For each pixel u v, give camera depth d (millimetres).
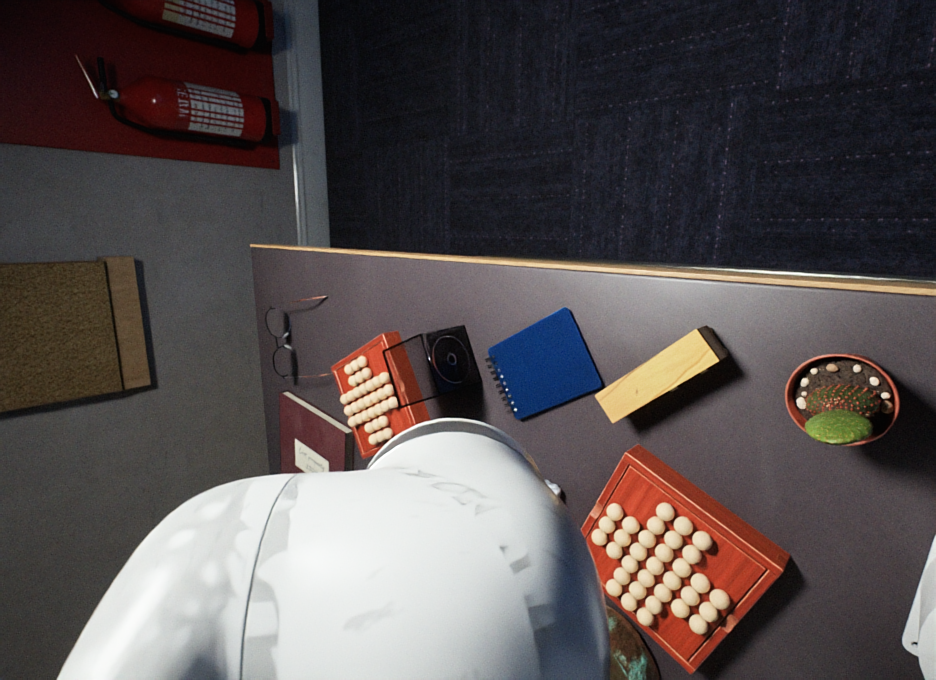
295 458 969
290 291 921
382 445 771
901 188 1033
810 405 340
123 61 1705
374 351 738
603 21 1378
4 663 1727
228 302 2098
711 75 1227
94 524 1862
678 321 469
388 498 121
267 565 111
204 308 2032
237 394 2186
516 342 589
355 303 796
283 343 969
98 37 1647
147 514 1992
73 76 1616
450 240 1876
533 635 100
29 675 1785
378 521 114
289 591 107
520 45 1556
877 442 385
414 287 700
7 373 1545
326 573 107
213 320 2065
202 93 1749
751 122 1187
